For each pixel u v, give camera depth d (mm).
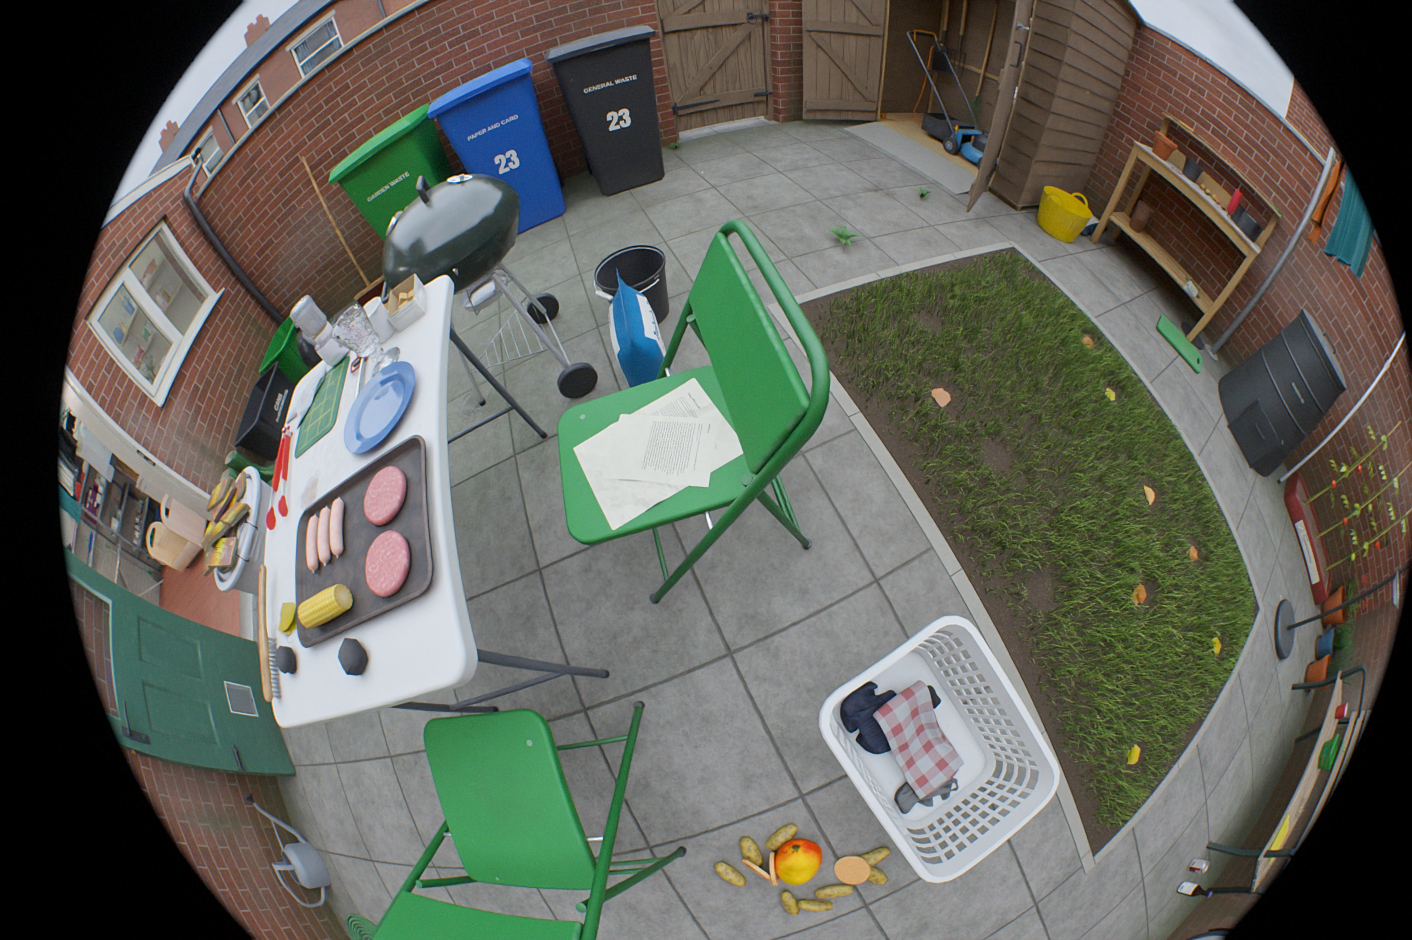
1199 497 1011
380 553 431
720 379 650
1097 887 463
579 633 1075
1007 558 1071
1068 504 1121
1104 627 922
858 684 732
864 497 1203
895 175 2127
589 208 2127
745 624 1066
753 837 793
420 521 467
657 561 1160
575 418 853
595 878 391
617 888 433
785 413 501
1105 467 1163
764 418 543
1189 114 696
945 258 1691
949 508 1159
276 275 1512
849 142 2408
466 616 433
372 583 411
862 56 1998
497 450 1373
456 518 1261
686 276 1707
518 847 461
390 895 539
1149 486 1106
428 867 663
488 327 1698
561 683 1010
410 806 778
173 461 670
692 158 2354
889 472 1226
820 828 792
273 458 1508
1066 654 872
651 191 2146
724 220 1909
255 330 1483
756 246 553
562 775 547
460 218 773
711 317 670
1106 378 1340
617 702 984
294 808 616
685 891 713
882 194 1997
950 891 629
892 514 1172
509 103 1343
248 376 1414
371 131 1296
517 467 1334
